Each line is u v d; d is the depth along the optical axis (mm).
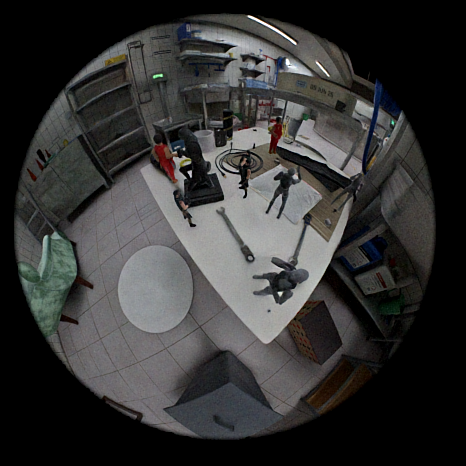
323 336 393
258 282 228
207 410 138
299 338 491
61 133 496
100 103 696
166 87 1147
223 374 295
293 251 258
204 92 1136
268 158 456
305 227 282
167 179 395
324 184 381
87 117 628
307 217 304
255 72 1552
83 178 938
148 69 741
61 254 530
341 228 285
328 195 352
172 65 872
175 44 548
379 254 345
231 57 978
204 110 1360
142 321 620
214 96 1266
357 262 489
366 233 337
